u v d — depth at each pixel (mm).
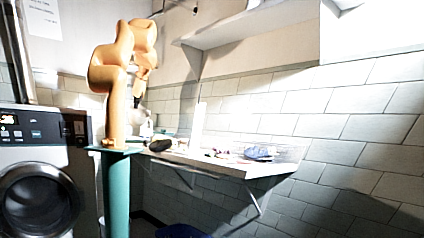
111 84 827
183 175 1800
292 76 1017
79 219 1296
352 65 847
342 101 895
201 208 1718
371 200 894
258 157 1045
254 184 1301
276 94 1090
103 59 853
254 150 1097
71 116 1021
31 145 979
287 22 956
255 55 1131
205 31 1097
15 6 1163
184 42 1258
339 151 941
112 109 869
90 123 1084
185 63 1515
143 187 2379
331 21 833
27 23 1300
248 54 1158
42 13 1317
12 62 1339
